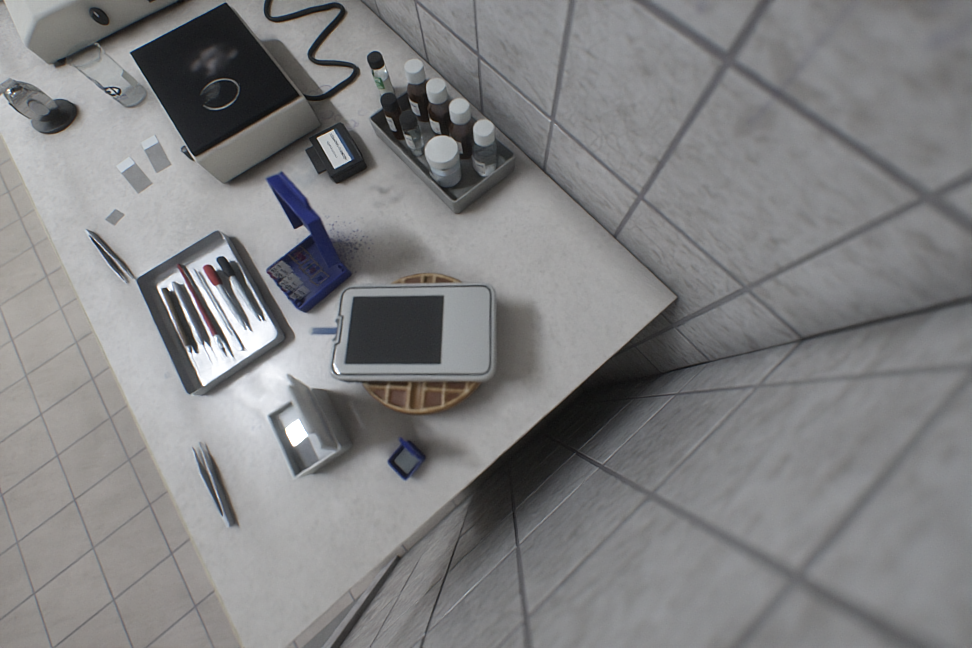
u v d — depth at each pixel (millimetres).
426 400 368
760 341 366
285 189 355
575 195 468
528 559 357
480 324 360
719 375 398
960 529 118
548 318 426
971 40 150
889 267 229
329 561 362
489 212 473
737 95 235
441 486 377
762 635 136
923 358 195
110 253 473
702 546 198
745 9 203
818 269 268
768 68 212
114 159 528
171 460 398
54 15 547
